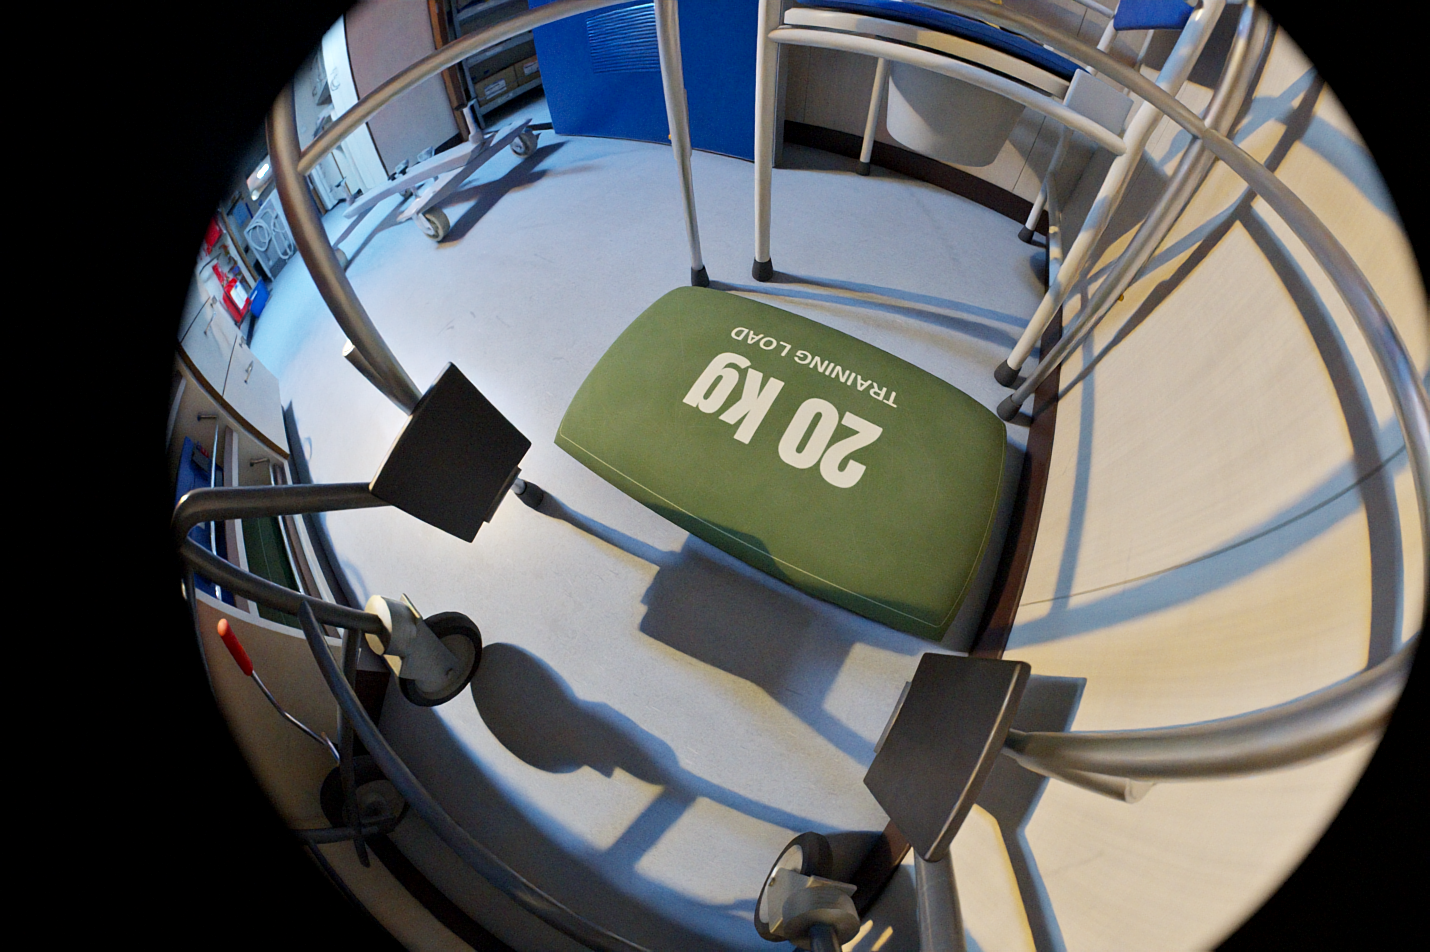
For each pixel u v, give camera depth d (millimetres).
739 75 634
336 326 586
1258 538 122
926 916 93
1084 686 223
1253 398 149
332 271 102
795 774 362
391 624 204
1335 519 62
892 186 855
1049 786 186
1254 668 87
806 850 260
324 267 93
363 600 349
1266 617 95
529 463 488
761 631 432
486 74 1094
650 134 886
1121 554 259
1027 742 176
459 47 81
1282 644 75
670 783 342
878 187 845
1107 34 273
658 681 395
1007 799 215
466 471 281
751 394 420
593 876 256
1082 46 128
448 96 848
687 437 399
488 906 157
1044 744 160
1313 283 80
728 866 296
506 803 282
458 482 275
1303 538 85
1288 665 65
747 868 297
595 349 575
